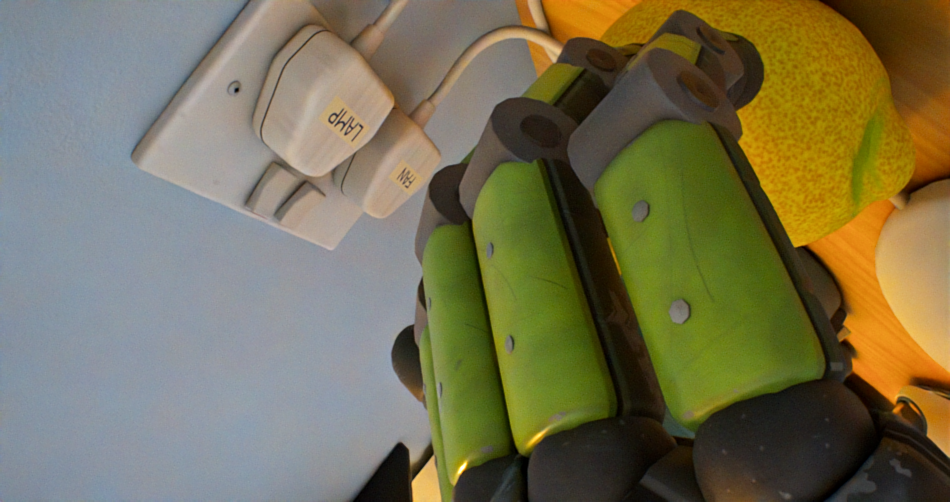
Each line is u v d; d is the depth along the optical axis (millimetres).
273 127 221
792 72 128
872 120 129
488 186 80
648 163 58
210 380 339
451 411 81
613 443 57
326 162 237
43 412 245
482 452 75
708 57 72
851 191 134
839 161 130
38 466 261
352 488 749
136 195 221
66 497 293
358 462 695
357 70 218
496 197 78
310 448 538
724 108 65
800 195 134
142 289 253
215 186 238
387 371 574
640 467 56
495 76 381
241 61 210
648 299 55
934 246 174
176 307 278
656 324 54
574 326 64
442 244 95
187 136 212
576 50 102
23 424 239
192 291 280
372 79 228
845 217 140
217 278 289
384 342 519
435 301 92
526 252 70
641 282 56
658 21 151
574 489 56
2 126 163
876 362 373
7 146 168
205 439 377
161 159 209
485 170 84
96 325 244
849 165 130
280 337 372
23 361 220
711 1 143
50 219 196
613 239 61
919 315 213
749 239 50
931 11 127
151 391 301
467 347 84
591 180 67
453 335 85
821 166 130
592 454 56
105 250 225
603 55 103
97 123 190
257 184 256
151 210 231
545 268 69
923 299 200
